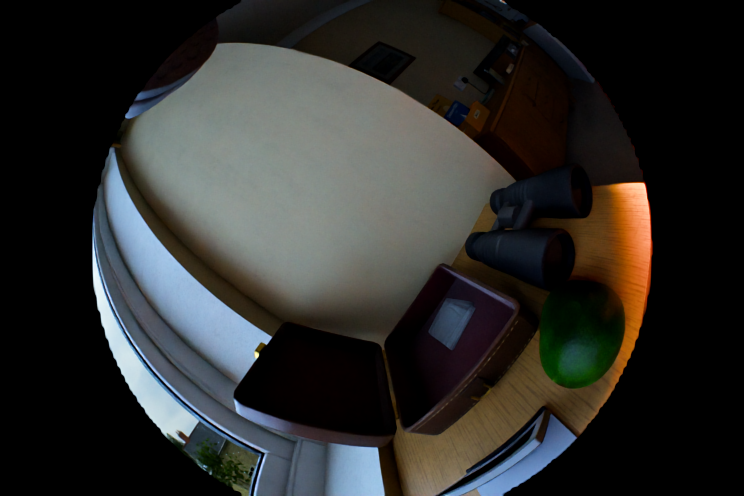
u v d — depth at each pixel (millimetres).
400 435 172
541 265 113
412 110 307
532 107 674
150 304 236
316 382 204
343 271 325
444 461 101
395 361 253
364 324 337
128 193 205
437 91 1066
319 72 284
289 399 164
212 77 252
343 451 198
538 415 69
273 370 198
